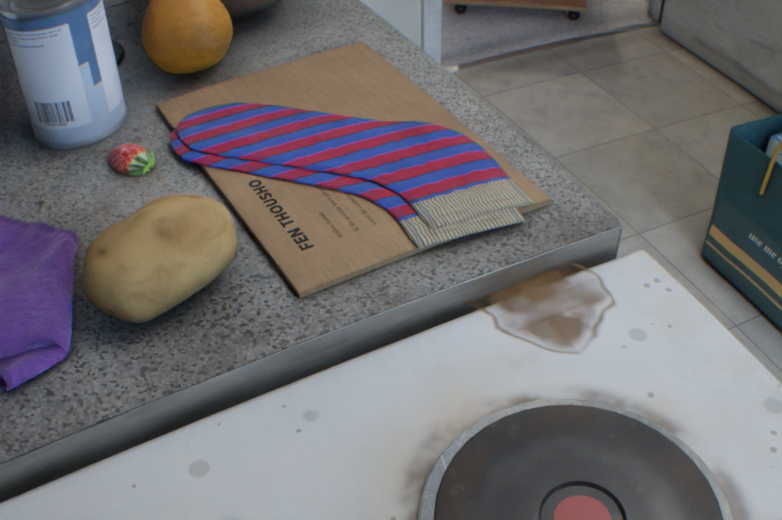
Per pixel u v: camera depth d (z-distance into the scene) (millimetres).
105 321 507
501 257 531
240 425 481
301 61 675
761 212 1671
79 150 619
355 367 504
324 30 717
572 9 2540
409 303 510
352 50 684
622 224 1973
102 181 593
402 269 526
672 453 452
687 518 428
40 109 596
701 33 2404
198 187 583
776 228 1650
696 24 2405
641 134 2202
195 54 637
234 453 469
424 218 541
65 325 492
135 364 485
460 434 468
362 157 582
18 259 539
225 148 594
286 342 492
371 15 733
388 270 525
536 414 470
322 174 575
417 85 656
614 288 539
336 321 501
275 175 576
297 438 474
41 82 576
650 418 477
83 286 526
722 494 441
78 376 482
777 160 1708
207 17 626
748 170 1653
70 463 471
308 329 497
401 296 512
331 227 544
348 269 520
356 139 595
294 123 610
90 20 559
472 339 515
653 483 441
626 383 492
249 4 683
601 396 487
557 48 2487
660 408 481
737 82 2365
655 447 455
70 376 482
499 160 585
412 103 631
